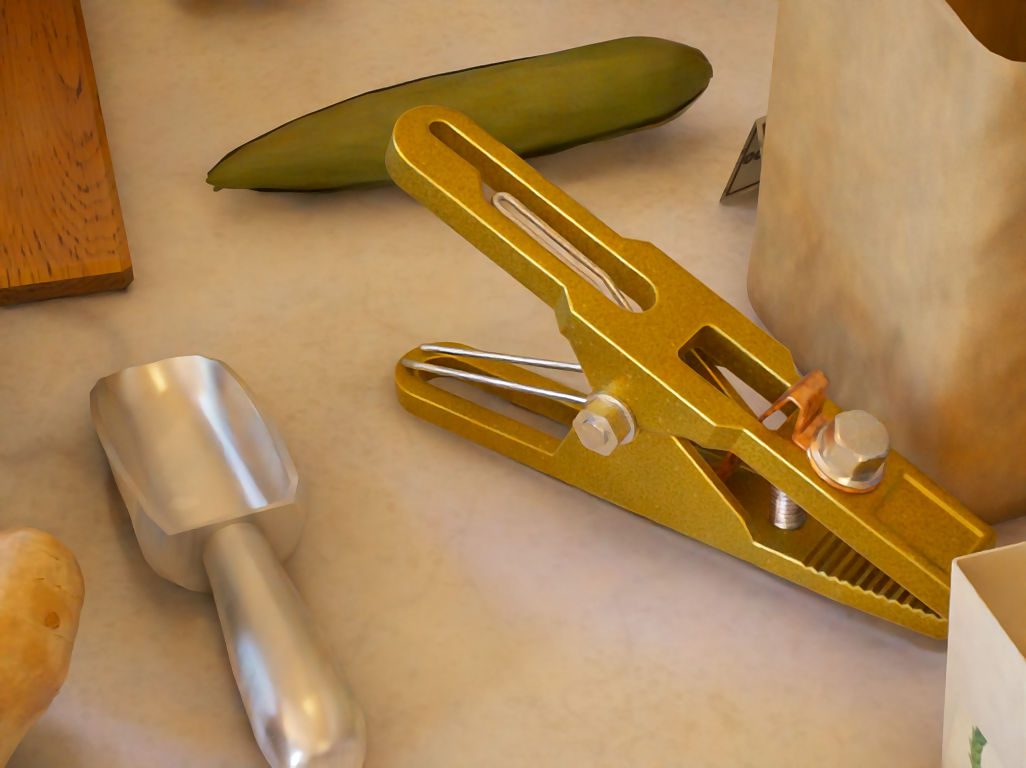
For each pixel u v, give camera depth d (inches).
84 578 21.59
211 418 23.14
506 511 22.47
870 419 20.40
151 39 30.44
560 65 27.00
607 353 20.79
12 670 17.59
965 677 18.03
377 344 24.75
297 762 18.74
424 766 19.65
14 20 29.90
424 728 20.02
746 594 21.50
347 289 25.62
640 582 21.63
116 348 24.65
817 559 21.04
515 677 20.56
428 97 26.68
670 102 27.28
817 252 23.19
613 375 20.92
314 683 19.07
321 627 21.07
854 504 20.27
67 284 25.19
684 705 20.29
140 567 21.73
